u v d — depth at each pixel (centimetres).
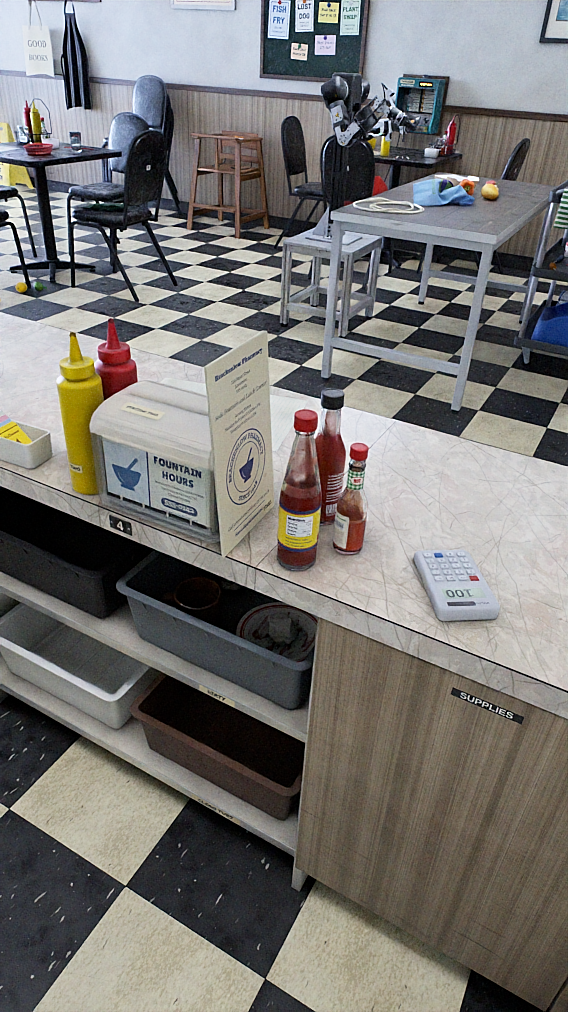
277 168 576.4
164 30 568.2
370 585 85.4
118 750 136.5
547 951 95.8
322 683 92.1
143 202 402.3
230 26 540.4
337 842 109.2
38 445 103.8
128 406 89.9
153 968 115.7
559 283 491.7
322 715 95.5
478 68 472.0
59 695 144.8
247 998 112.6
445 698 82.1
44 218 437.5
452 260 534.4
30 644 156.2
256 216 578.9
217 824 137.7
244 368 82.6
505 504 102.4
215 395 77.9
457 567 86.4
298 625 123.0
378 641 83.3
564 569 89.8
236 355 80.2
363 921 123.5
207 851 132.9
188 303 416.0
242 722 142.9
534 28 446.2
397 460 112.1
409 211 286.4
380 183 442.6
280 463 109.6
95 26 596.7
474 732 82.4
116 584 112.9
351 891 114.2
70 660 155.1
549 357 366.2
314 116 541.2
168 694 139.2
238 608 127.1
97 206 408.2
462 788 88.3
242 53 545.8
